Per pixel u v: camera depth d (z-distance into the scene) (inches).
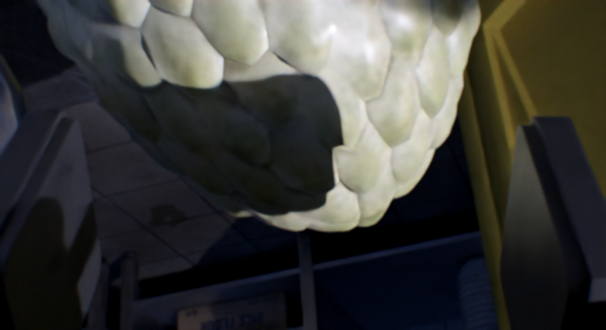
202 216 90.81
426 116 7.10
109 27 6.86
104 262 97.68
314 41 6.38
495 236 53.82
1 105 9.60
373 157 6.91
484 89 57.25
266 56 6.49
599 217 4.48
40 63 12.17
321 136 6.73
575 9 53.41
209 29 6.47
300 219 7.42
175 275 103.66
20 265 4.51
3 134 9.78
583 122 51.18
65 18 7.30
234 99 6.64
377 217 7.61
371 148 6.88
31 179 4.88
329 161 6.86
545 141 5.08
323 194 7.05
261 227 94.05
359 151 6.86
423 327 106.89
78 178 5.50
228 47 6.46
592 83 51.13
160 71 6.74
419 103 7.01
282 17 6.38
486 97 56.93
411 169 7.23
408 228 96.88
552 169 4.88
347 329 99.49
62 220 5.19
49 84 12.61
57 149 5.13
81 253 5.59
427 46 6.92
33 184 4.84
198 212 89.97
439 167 85.28
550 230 4.57
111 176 82.31
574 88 52.29
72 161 5.37
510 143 54.46
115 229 92.01
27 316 4.63
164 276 103.69
